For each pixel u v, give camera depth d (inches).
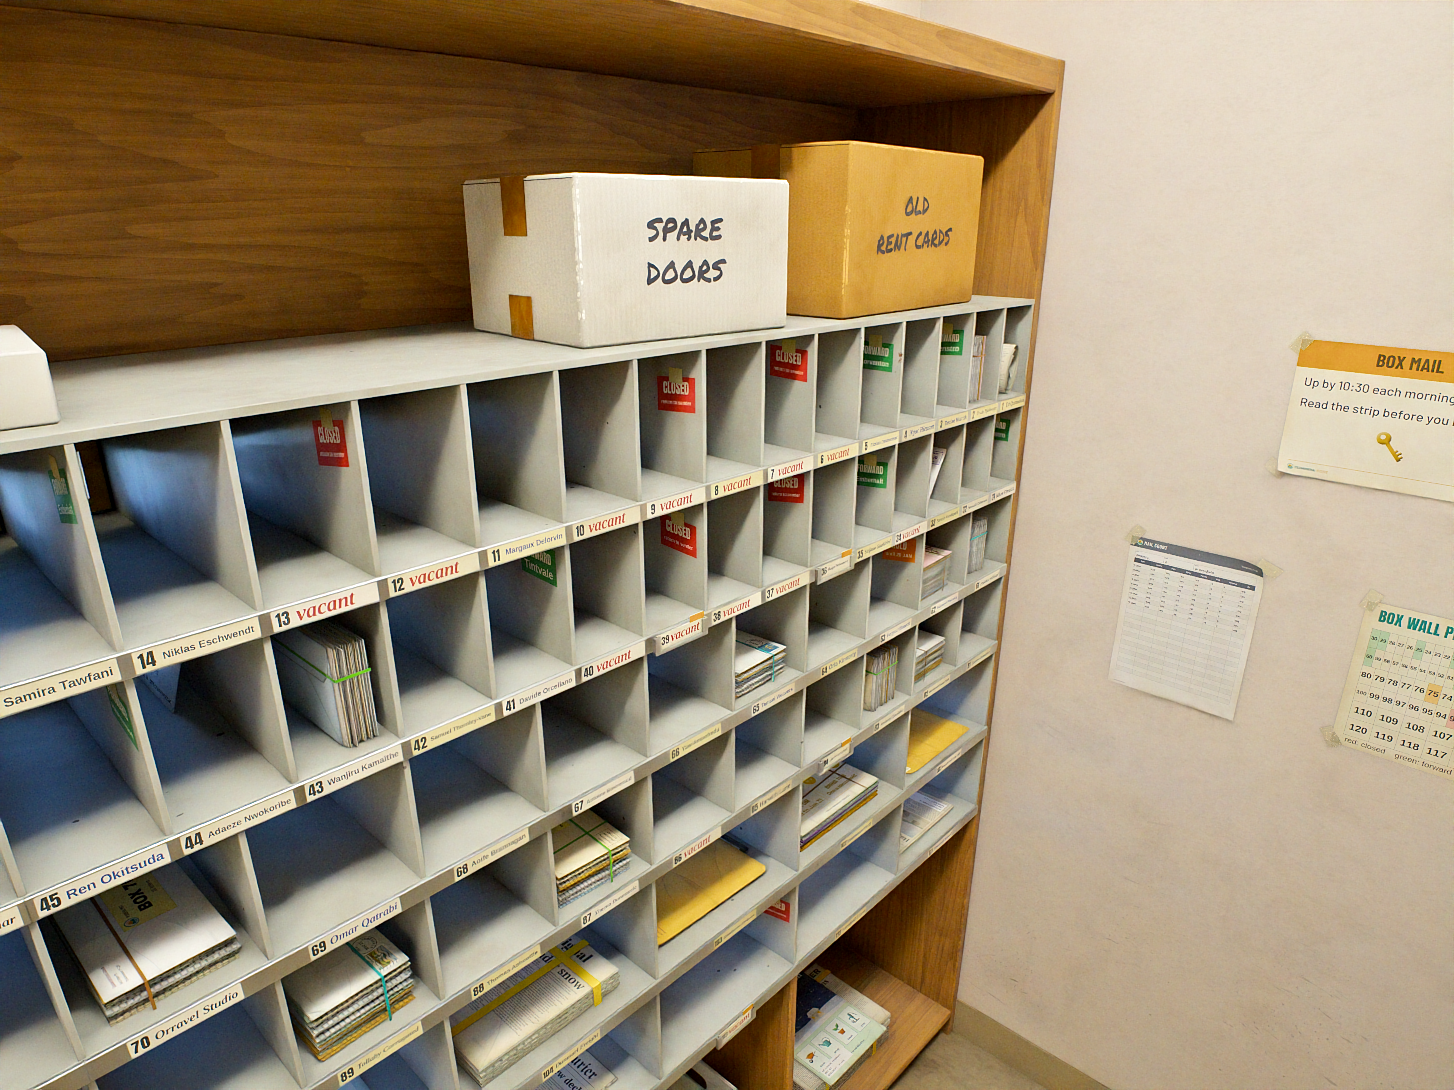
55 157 33.25
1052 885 73.26
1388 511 50.91
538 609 38.96
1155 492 59.74
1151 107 53.87
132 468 34.16
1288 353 52.36
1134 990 70.44
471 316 47.68
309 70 38.98
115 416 24.94
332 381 30.06
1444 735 51.64
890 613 58.93
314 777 30.60
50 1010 28.86
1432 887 54.08
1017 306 61.58
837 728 57.72
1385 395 49.50
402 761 33.02
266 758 31.54
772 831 56.72
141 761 27.03
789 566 49.25
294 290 40.85
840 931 62.07
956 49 47.52
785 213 42.05
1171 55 52.39
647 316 38.47
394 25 36.64
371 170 42.02
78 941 30.18
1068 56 56.30
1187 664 61.04
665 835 47.69
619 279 37.07
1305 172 49.44
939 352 53.57
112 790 29.75
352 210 41.85
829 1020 78.33
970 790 74.88
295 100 38.88
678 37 39.77
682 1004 55.78
